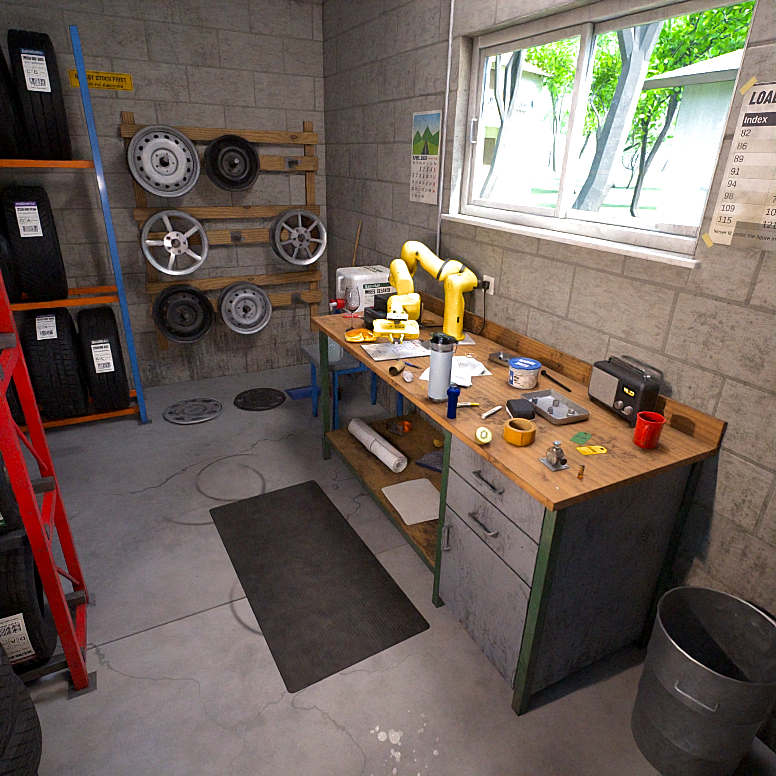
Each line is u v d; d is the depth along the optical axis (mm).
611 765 1652
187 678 1889
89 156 3467
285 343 4589
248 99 3765
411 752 1674
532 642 1648
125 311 3324
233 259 4126
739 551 1692
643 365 1895
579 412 1881
